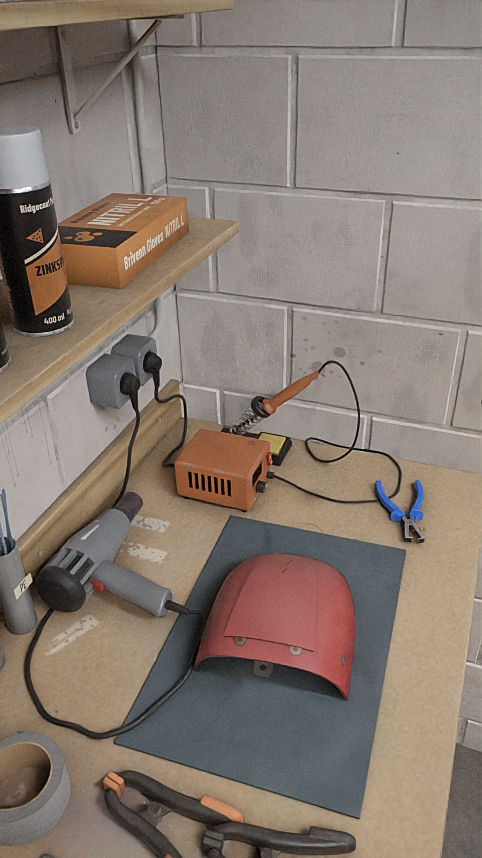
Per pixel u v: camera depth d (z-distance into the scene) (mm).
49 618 986
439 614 977
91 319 752
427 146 1044
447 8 943
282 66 1060
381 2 968
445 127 1022
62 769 745
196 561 1078
